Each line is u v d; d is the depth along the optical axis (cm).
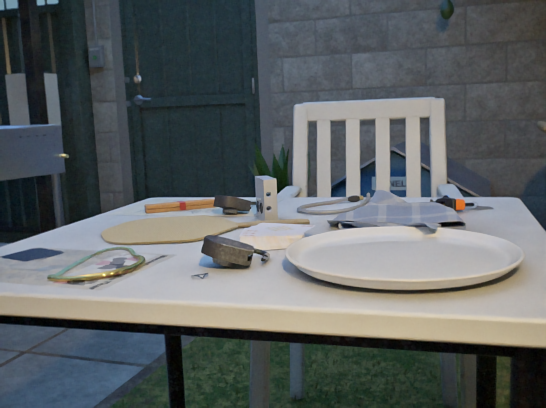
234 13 363.6
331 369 214.0
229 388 202.6
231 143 377.4
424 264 68.8
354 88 345.4
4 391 206.9
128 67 390.8
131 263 79.2
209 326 62.1
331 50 346.1
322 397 193.7
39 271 77.0
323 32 345.9
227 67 370.4
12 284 71.5
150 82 389.2
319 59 349.1
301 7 347.8
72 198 411.6
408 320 56.4
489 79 321.0
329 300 60.9
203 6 369.4
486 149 327.0
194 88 379.8
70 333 259.6
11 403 198.0
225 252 72.6
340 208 115.2
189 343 243.5
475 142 328.2
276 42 355.9
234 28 365.1
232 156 378.5
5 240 432.9
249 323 60.8
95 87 400.9
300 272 71.6
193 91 380.3
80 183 400.8
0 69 414.5
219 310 61.4
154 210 118.1
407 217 96.0
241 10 360.1
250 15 359.2
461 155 331.7
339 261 71.7
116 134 401.2
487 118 324.4
